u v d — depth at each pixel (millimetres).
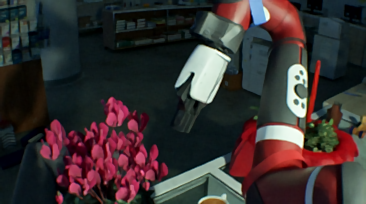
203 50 601
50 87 4544
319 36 5216
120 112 708
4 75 2828
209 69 601
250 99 4337
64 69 4602
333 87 4960
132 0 9246
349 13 6213
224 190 1119
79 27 8133
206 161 2906
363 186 358
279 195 444
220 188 1136
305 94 560
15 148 2921
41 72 3089
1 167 2593
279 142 520
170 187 1071
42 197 1416
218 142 3234
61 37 4398
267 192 468
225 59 631
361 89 2082
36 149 1685
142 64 5731
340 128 1661
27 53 2811
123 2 8703
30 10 2806
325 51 5194
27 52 2806
